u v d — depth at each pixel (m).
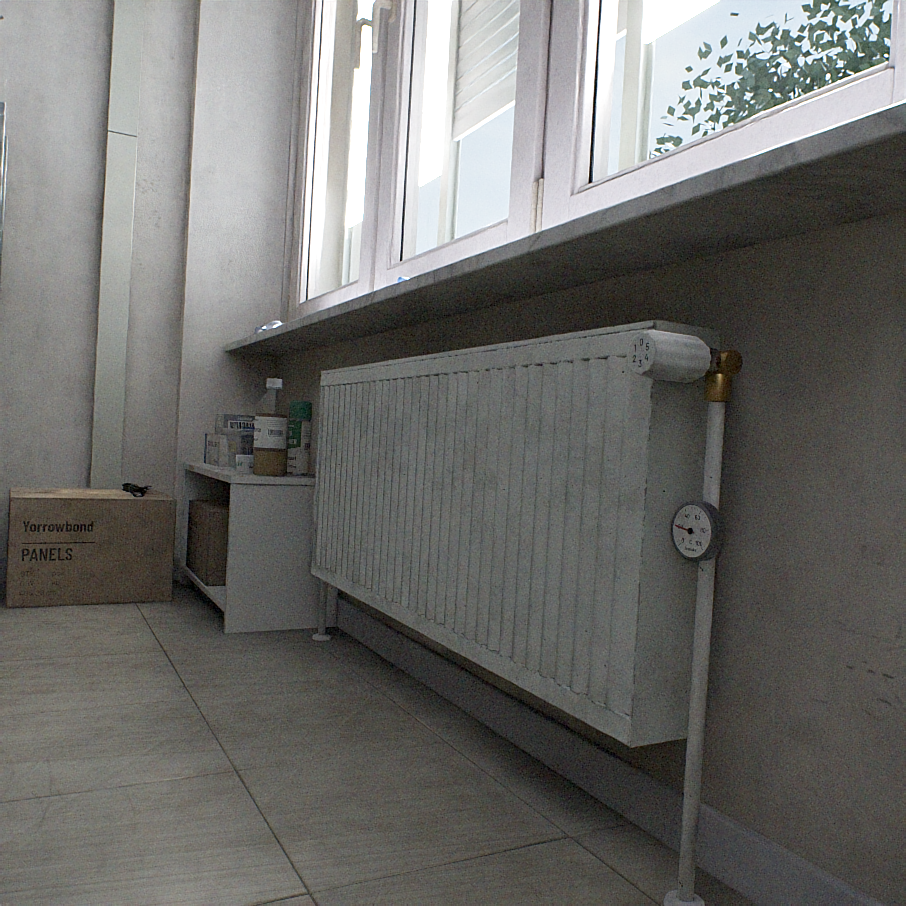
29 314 2.370
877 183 0.699
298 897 0.839
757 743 0.892
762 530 0.898
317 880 0.873
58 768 1.114
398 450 1.453
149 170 2.506
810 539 0.843
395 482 1.454
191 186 2.509
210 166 2.533
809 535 0.844
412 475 1.395
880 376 0.781
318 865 0.904
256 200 2.604
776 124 0.908
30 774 1.090
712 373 0.833
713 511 0.824
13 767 1.109
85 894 0.820
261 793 1.075
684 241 0.928
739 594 0.923
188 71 2.546
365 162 2.036
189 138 2.557
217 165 2.543
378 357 1.898
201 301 2.538
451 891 0.866
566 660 0.987
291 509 1.964
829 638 0.818
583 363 0.980
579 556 0.967
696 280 1.003
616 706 0.900
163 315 2.544
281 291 2.652
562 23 1.290
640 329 0.888
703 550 0.823
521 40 1.398
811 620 0.838
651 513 0.874
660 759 1.024
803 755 0.839
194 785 1.087
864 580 0.787
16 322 2.356
